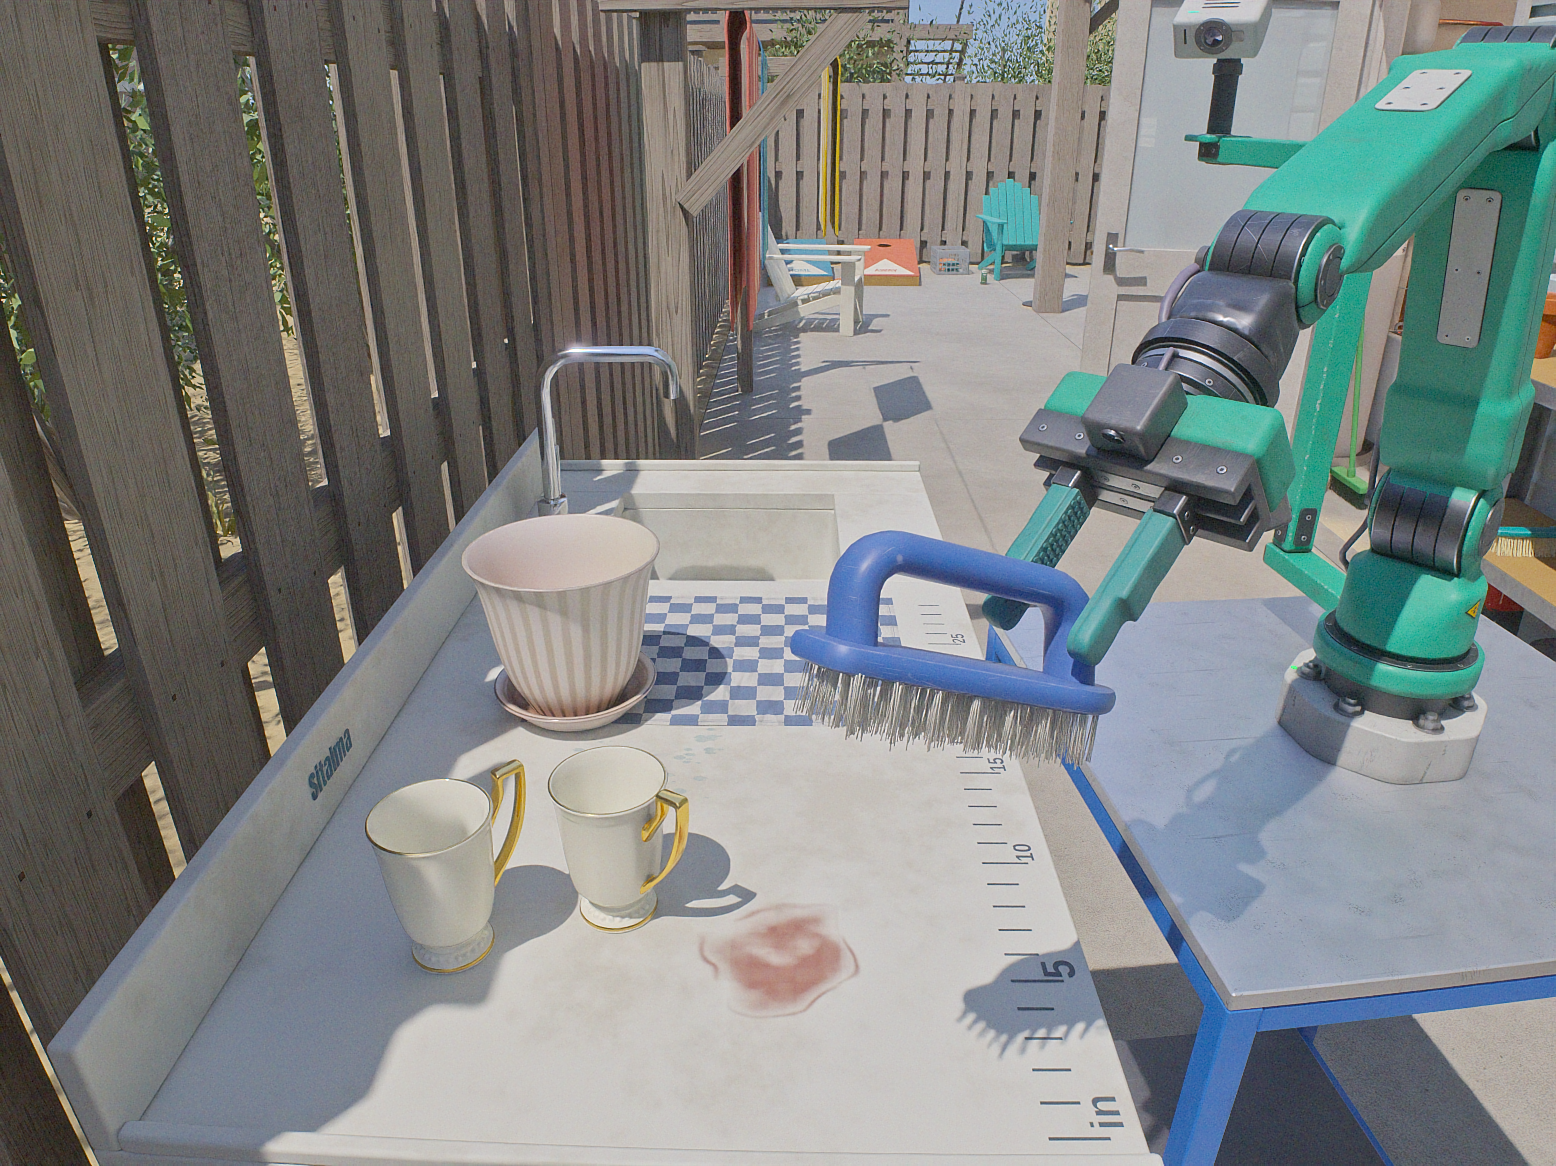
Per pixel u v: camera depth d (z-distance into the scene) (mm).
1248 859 775
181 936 658
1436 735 844
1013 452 4858
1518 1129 1572
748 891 804
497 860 756
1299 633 1113
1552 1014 1781
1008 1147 597
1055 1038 669
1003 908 783
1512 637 1099
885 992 709
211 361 973
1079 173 10441
